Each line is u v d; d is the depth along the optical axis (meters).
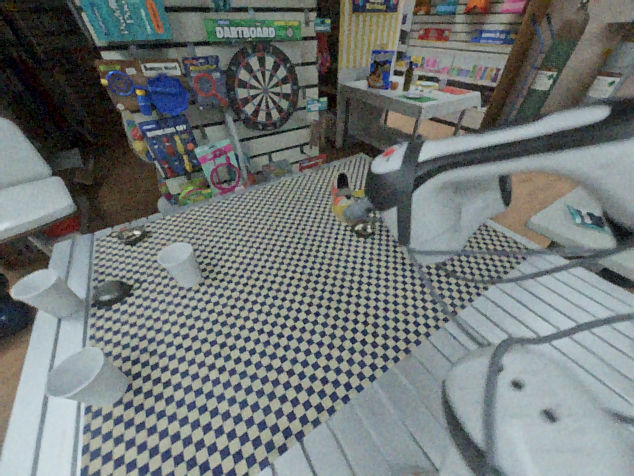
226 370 0.533
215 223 0.918
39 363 0.548
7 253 1.674
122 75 0.839
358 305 0.650
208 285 0.704
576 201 0.951
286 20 1.045
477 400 0.178
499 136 0.233
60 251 0.815
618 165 0.188
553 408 0.154
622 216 0.211
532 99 2.865
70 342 0.584
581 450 0.138
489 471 0.147
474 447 0.161
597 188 0.205
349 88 2.645
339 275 0.727
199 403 0.488
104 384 0.451
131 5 0.761
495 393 0.173
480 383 0.184
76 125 3.259
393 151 0.296
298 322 0.616
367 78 2.731
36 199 0.999
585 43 2.663
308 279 0.717
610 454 0.137
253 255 0.792
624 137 0.181
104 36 0.768
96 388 0.438
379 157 0.309
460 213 0.323
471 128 3.623
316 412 0.475
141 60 0.840
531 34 2.898
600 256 0.236
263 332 0.597
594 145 0.190
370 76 2.446
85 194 2.340
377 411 0.476
